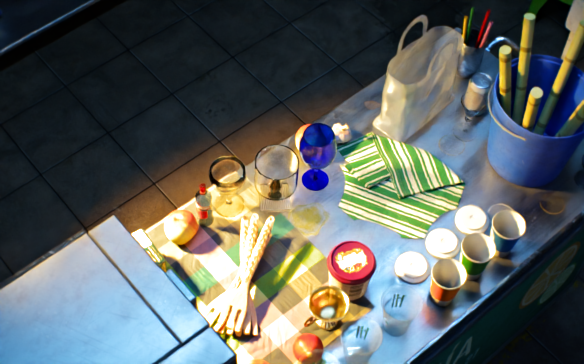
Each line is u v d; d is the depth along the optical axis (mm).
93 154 3448
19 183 3366
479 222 2353
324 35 3820
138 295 1605
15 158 3428
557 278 2686
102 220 3287
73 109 3566
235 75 3684
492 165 2464
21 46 3747
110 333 1561
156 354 1542
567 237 2356
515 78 2407
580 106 2306
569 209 2405
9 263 3175
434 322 2211
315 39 3806
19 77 3652
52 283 1611
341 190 2418
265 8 3899
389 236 2344
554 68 2384
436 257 2311
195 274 2265
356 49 3782
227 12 3880
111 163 3427
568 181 2456
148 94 3618
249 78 3677
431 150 2500
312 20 3867
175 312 1588
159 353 1543
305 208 2384
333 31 3835
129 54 3733
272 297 2236
